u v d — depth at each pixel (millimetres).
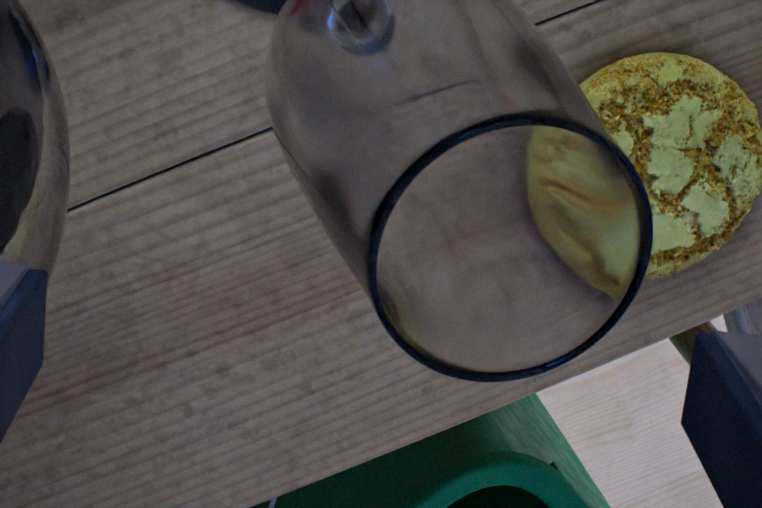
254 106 505
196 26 490
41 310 157
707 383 154
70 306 523
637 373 1520
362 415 565
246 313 537
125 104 496
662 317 573
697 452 155
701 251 552
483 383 569
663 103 521
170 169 510
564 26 515
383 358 556
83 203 509
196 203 516
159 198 512
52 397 536
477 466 902
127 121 499
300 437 563
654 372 1524
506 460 905
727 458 144
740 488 138
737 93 529
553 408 1517
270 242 528
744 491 137
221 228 522
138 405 544
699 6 522
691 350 1176
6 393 142
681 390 1541
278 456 565
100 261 518
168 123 502
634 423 1546
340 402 560
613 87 516
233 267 529
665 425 1555
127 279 523
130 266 521
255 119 507
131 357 536
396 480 957
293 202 523
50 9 478
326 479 1006
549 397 1511
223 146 511
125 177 507
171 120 502
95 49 486
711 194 538
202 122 504
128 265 521
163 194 512
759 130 539
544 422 1211
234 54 496
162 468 557
